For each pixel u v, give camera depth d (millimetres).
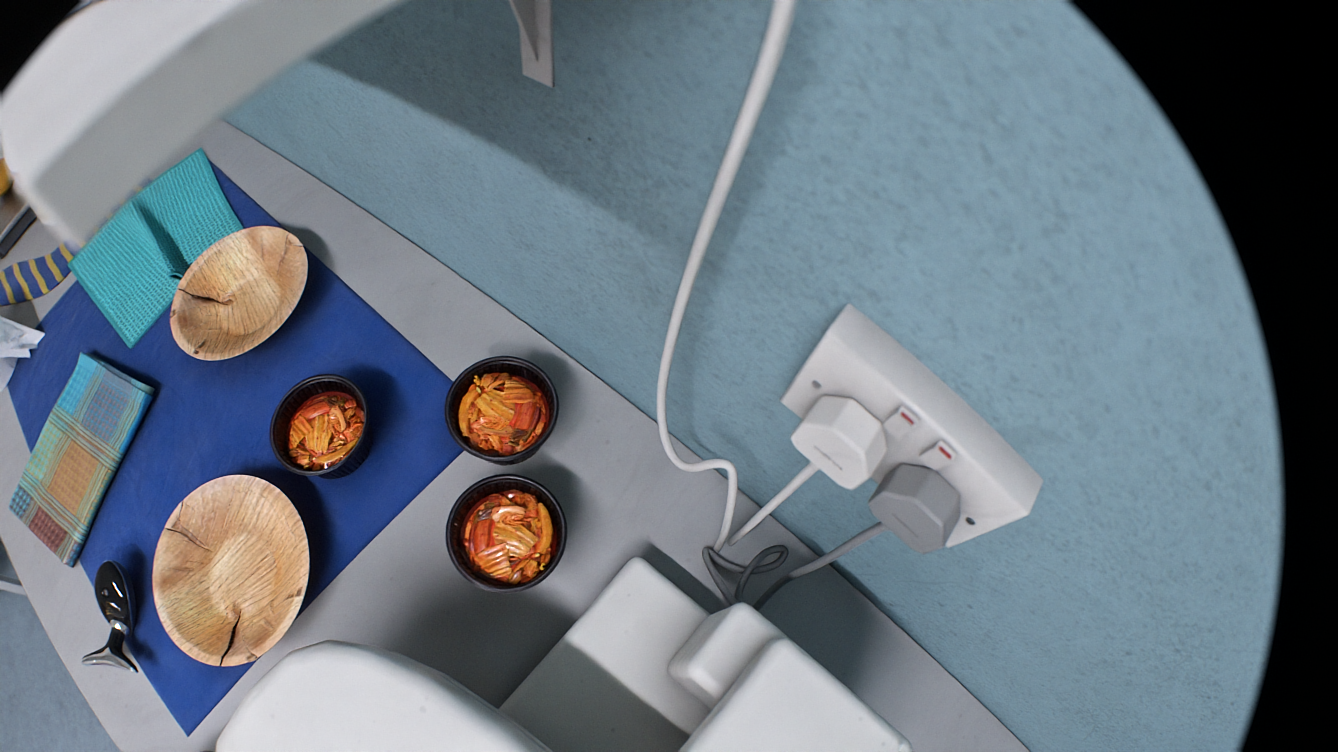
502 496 547
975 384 272
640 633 516
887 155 209
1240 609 183
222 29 69
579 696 503
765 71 182
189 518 544
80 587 556
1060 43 108
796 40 190
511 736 384
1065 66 114
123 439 583
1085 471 246
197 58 70
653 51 244
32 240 698
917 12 142
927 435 293
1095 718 379
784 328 359
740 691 367
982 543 363
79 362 606
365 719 380
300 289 600
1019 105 144
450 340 628
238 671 539
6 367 612
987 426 284
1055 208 165
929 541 319
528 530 529
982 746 523
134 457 595
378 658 394
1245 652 189
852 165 227
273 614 533
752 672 372
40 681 1325
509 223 486
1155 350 166
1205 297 127
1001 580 373
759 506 587
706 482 592
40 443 583
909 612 522
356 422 561
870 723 356
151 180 705
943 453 284
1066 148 141
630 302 463
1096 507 254
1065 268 181
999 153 167
